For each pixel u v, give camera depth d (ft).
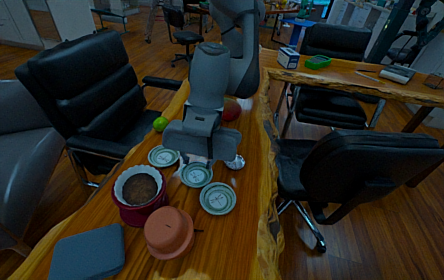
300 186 3.289
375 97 8.634
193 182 1.925
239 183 1.993
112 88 3.332
